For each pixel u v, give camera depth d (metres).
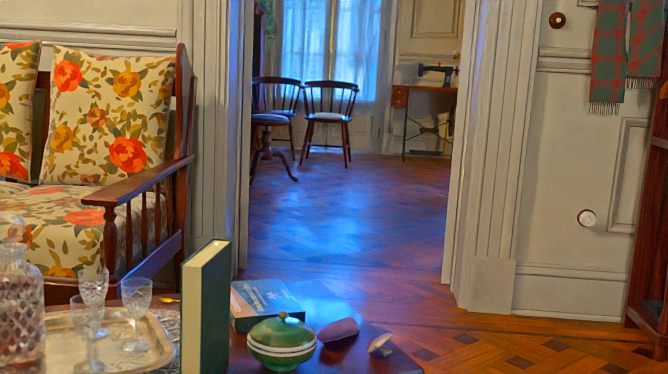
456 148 2.874
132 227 2.095
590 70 2.504
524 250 2.668
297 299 1.532
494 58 2.513
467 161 2.732
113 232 1.822
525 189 2.620
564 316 2.677
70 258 1.887
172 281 2.782
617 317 2.671
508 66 2.511
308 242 3.569
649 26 2.369
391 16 6.709
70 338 1.261
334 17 6.806
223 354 1.157
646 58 2.389
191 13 2.550
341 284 2.938
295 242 3.556
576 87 2.529
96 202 1.746
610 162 2.575
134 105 2.373
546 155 2.588
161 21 2.592
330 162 6.293
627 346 2.438
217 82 2.606
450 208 2.928
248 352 1.248
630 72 2.405
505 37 2.497
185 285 1.020
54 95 2.405
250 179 5.244
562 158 2.586
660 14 2.361
